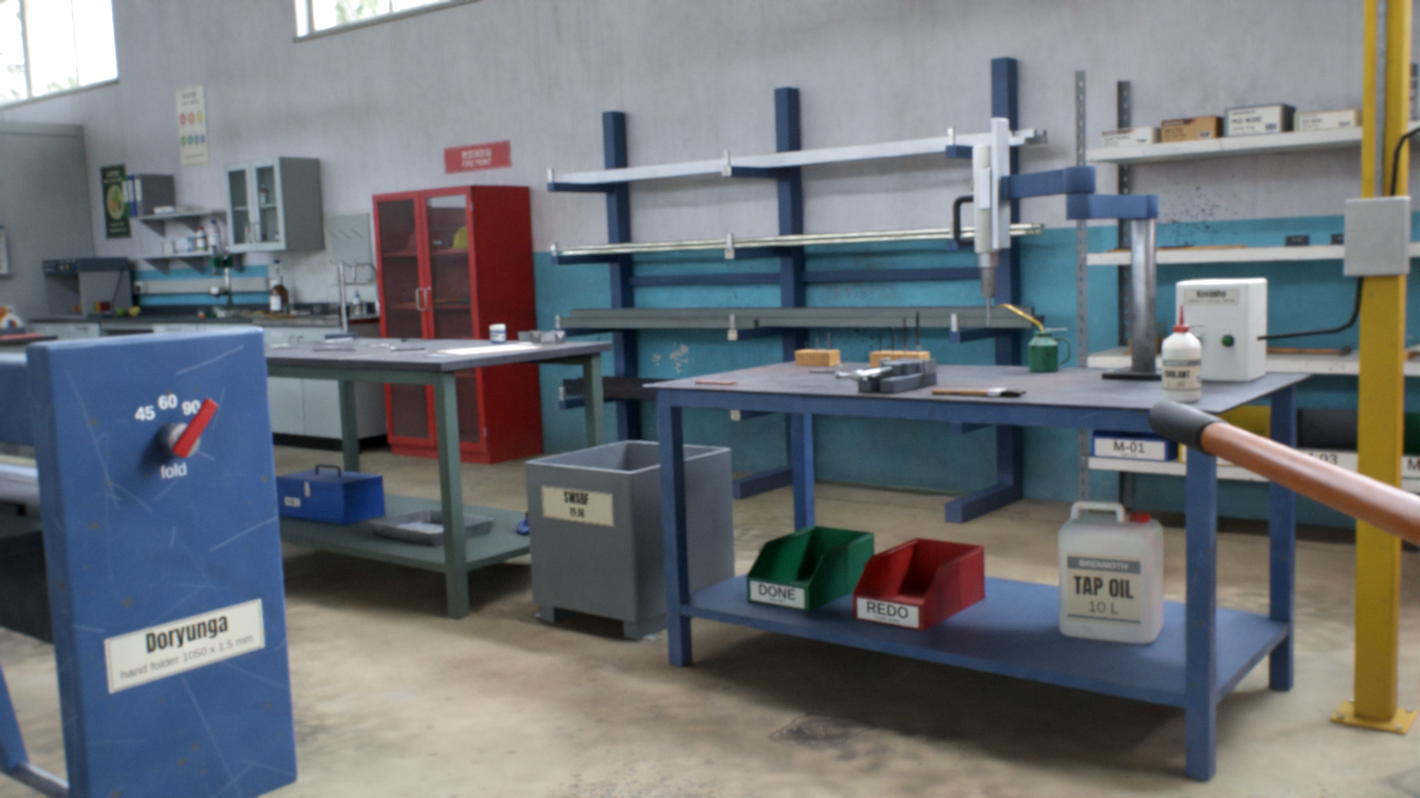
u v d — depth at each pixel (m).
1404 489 4.332
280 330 8.186
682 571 3.572
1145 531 3.042
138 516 1.186
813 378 3.534
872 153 5.702
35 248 10.412
